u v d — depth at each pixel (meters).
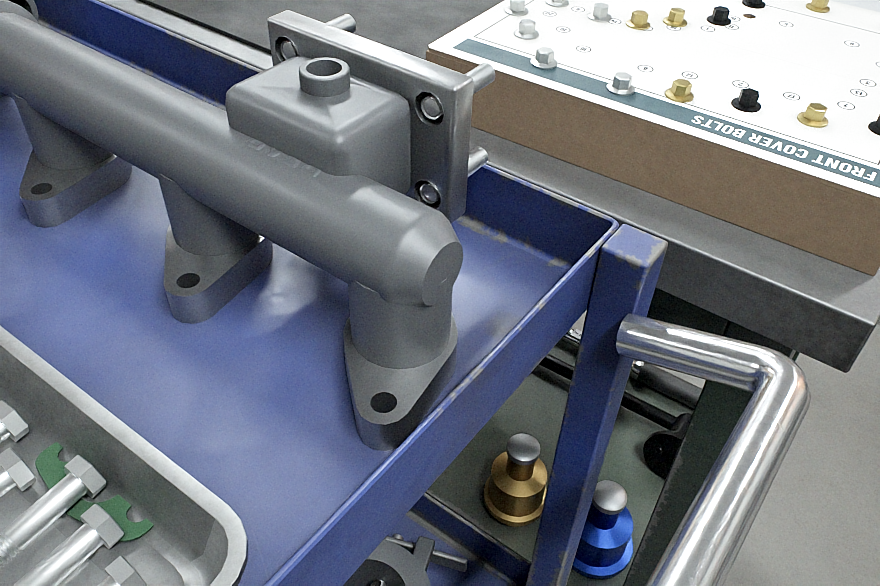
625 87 0.457
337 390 0.339
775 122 0.439
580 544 0.842
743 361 0.329
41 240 0.410
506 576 0.643
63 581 0.268
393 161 0.334
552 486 0.490
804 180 0.403
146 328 0.363
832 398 1.463
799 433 1.398
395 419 0.305
